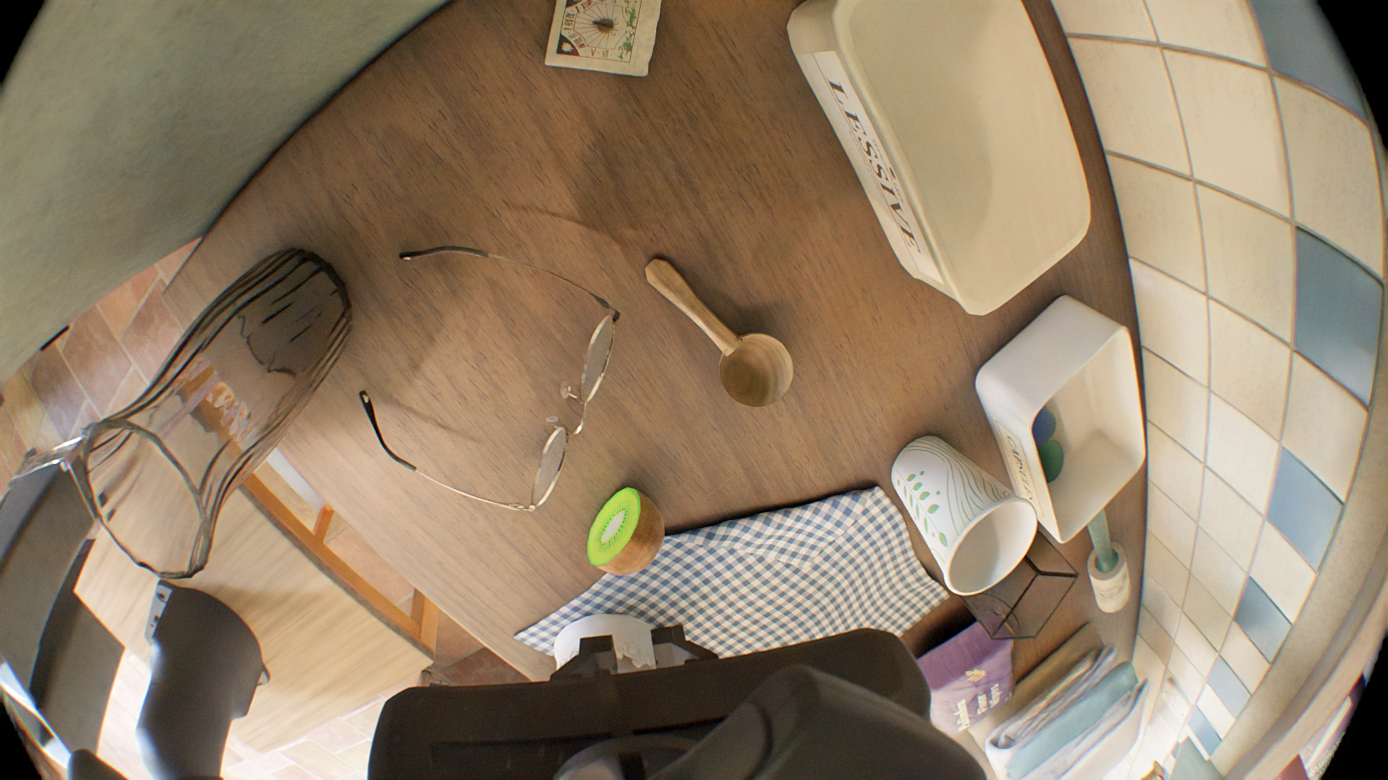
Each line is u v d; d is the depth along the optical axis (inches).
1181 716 25.33
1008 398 16.22
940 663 22.20
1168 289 15.80
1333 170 5.78
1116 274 17.63
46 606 26.64
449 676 65.92
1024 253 13.27
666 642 10.11
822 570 19.77
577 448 16.10
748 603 19.71
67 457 35.93
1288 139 7.13
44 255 3.89
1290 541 12.40
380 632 23.03
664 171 13.63
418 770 6.44
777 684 4.41
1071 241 13.39
